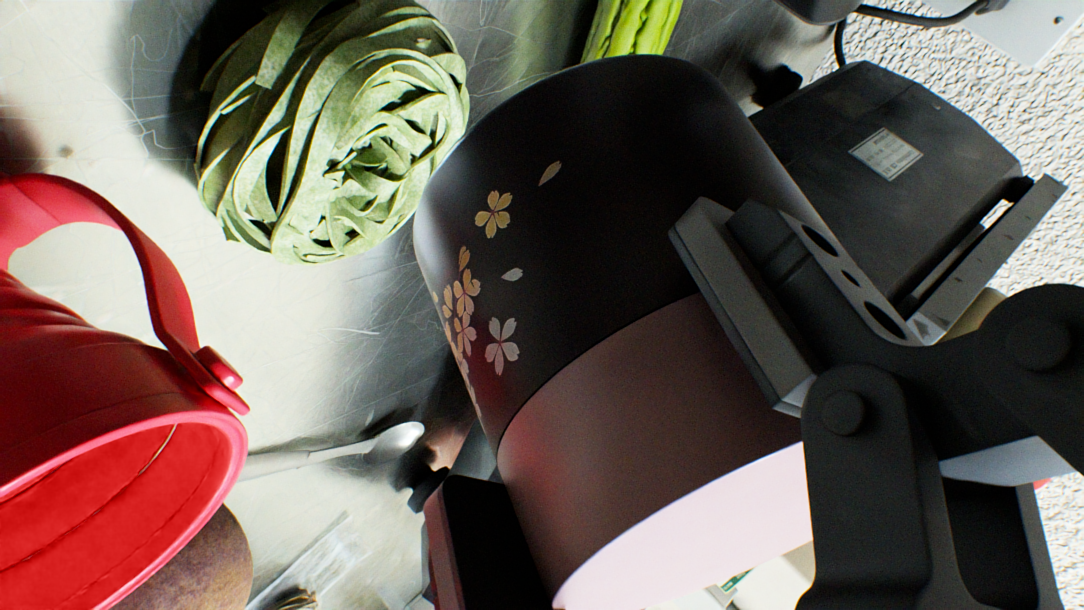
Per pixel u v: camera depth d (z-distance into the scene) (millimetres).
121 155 245
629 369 131
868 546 85
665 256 137
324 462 537
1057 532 939
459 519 150
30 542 233
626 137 150
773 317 104
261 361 386
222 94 239
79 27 210
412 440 602
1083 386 75
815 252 109
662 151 149
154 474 240
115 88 229
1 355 178
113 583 230
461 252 160
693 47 508
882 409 88
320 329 405
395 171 286
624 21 355
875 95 655
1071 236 795
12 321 193
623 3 351
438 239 168
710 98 164
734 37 549
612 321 135
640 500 124
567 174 149
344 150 248
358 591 877
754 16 549
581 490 132
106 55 220
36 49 207
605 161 148
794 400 100
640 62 162
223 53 240
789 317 107
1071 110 752
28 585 227
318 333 407
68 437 168
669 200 143
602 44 371
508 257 150
